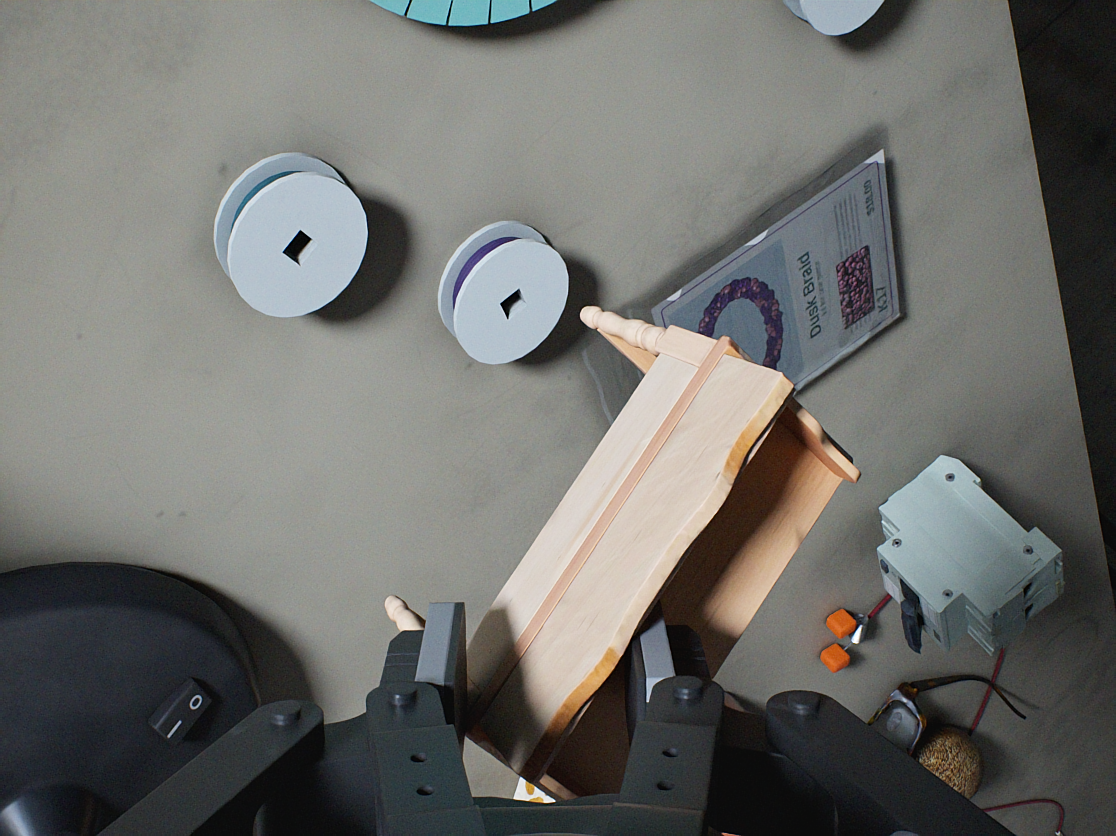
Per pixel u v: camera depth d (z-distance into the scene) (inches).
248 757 8.44
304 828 8.86
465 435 21.15
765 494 11.34
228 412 18.57
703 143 20.60
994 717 37.23
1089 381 91.99
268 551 20.26
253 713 8.96
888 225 23.49
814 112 21.51
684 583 11.19
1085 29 72.41
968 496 28.04
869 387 26.14
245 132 16.56
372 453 20.33
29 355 16.58
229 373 18.25
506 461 21.94
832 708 8.96
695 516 9.99
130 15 15.10
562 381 21.66
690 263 21.80
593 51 18.65
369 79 17.07
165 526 19.01
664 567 10.02
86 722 18.77
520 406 21.46
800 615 29.15
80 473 17.84
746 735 9.08
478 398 20.89
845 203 22.56
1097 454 98.03
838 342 24.47
